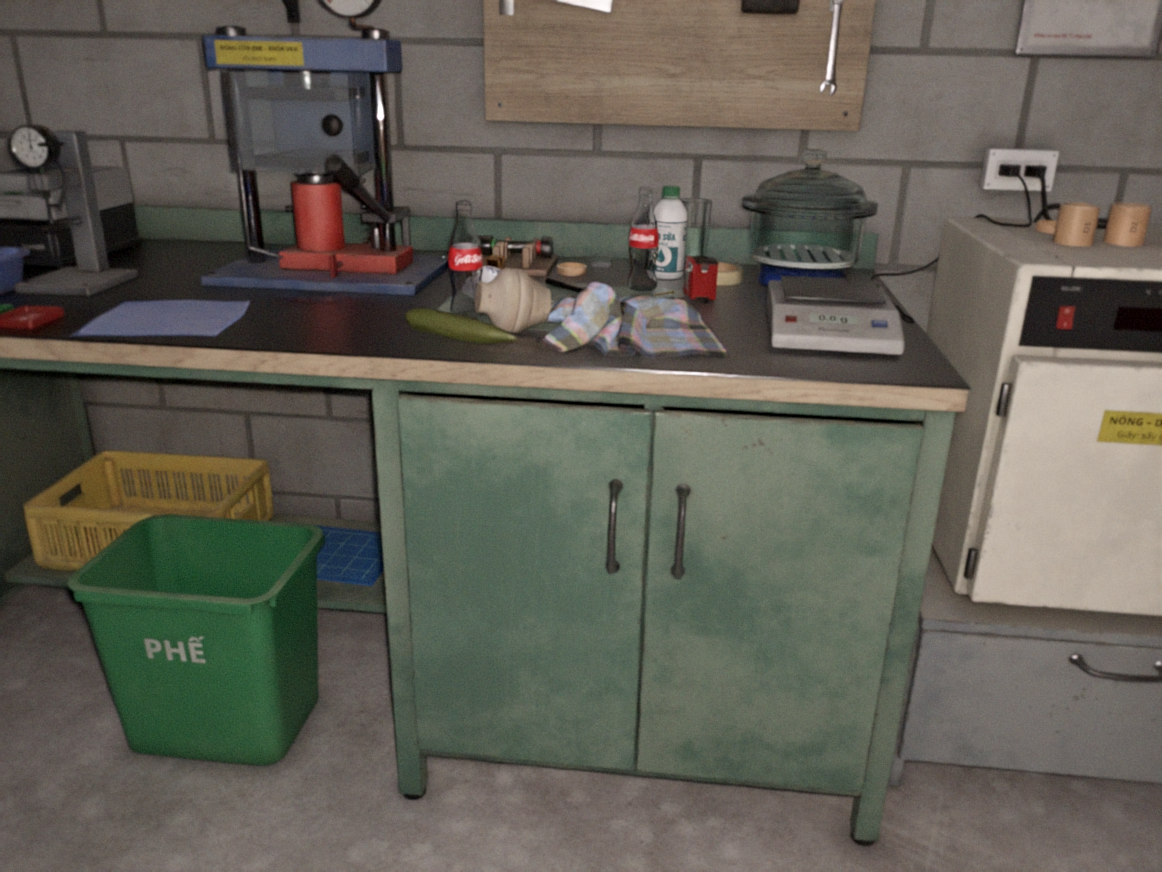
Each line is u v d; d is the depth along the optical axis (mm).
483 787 1627
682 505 1273
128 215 1882
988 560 1454
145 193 1994
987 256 1473
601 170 1868
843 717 1412
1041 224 1586
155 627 1552
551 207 1907
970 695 1540
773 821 1568
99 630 1569
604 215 1901
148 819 1545
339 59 1531
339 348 1293
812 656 1378
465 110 1855
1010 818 1585
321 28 1828
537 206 1909
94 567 1601
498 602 1405
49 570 1963
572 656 1427
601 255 1907
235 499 1986
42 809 1560
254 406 2153
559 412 1280
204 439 2201
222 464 2155
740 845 1519
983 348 1465
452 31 1803
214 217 1970
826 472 1268
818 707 1410
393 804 1586
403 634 1469
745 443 1266
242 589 1797
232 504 1973
